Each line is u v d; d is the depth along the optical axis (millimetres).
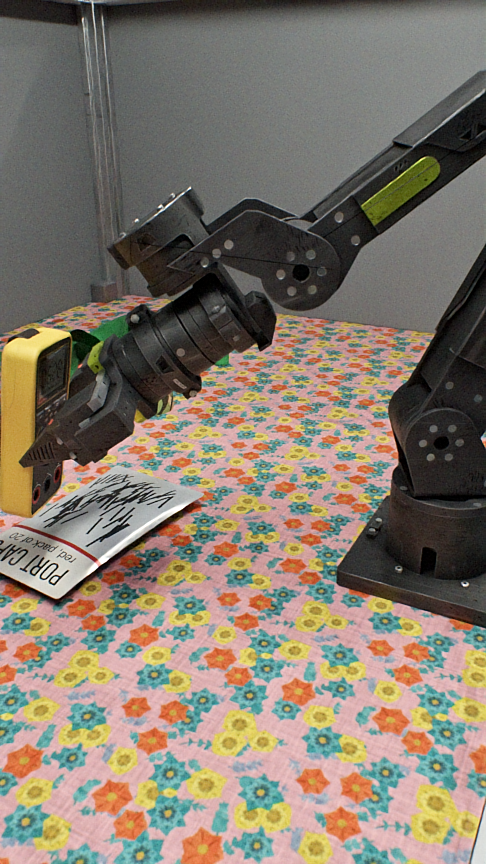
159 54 1292
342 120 1189
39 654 538
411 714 482
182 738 466
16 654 538
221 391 1017
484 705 489
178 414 944
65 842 402
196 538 678
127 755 454
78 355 1118
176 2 1242
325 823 411
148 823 412
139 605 589
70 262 1400
